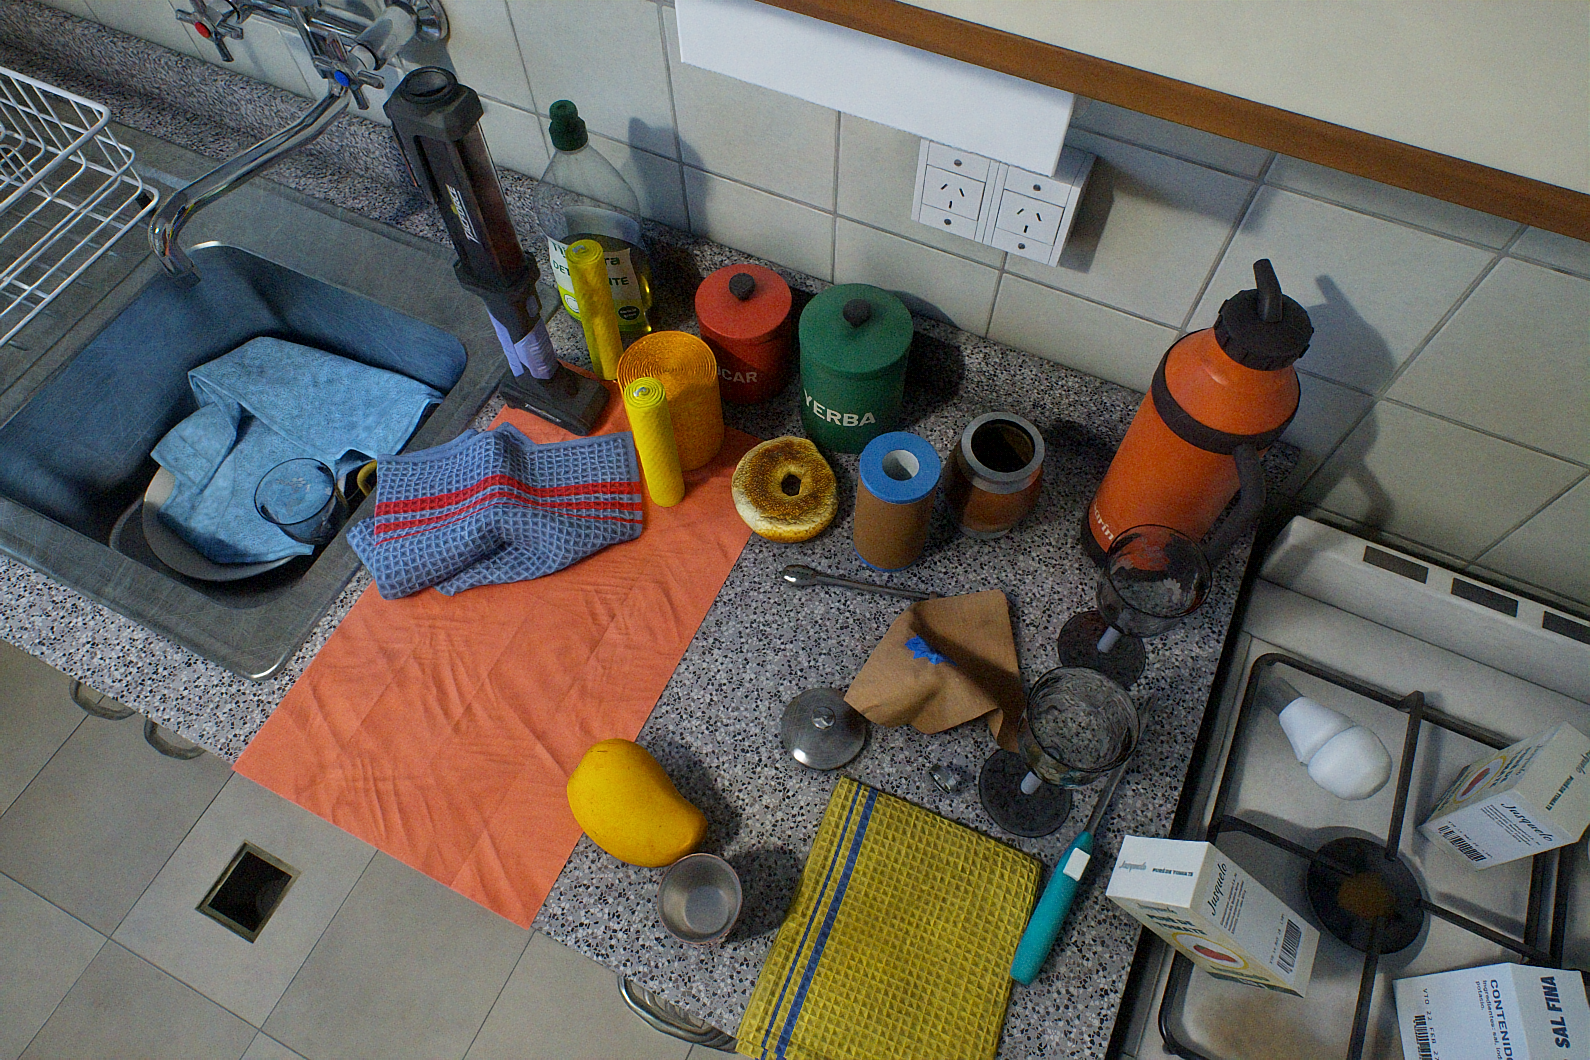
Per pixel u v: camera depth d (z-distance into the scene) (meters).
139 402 1.061
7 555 0.874
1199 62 0.305
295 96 1.061
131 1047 1.489
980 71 0.476
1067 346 0.862
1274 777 0.816
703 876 0.725
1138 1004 0.731
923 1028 0.683
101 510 1.063
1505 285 0.642
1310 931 0.696
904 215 0.822
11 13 1.151
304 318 1.111
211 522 1.056
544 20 0.823
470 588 0.855
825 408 0.865
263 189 1.088
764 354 0.885
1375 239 0.655
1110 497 0.794
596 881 0.738
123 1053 1.485
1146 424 0.710
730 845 0.750
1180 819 0.814
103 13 1.106
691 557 0.867
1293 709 0.809
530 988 1.523
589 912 0.728
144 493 1.102
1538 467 0.746
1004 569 0.860
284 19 0.867
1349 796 0.771
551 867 0.743
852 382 0.821
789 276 0.932
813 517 0.853
